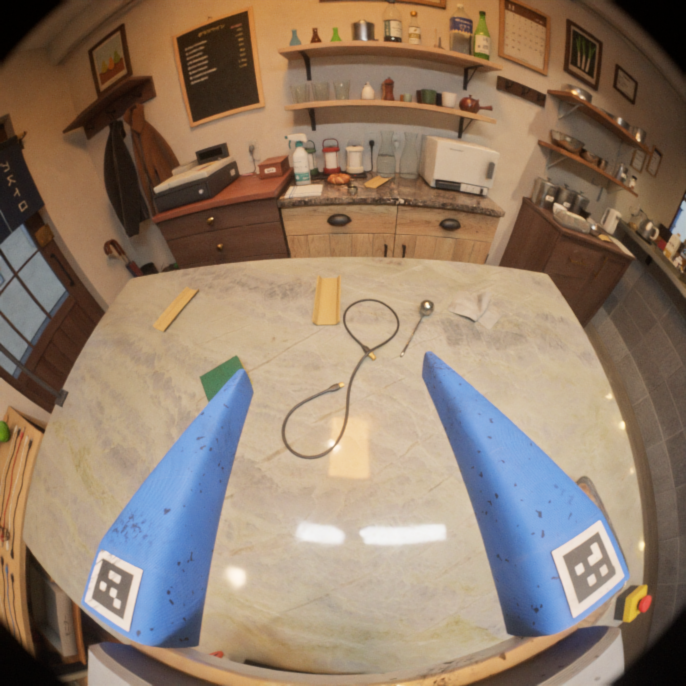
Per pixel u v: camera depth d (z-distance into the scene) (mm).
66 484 309
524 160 891
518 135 786
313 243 1052
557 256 936
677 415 514
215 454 72
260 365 528
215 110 789
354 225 973
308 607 236
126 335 617
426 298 632
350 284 679
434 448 398
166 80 579
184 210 866
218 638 176
